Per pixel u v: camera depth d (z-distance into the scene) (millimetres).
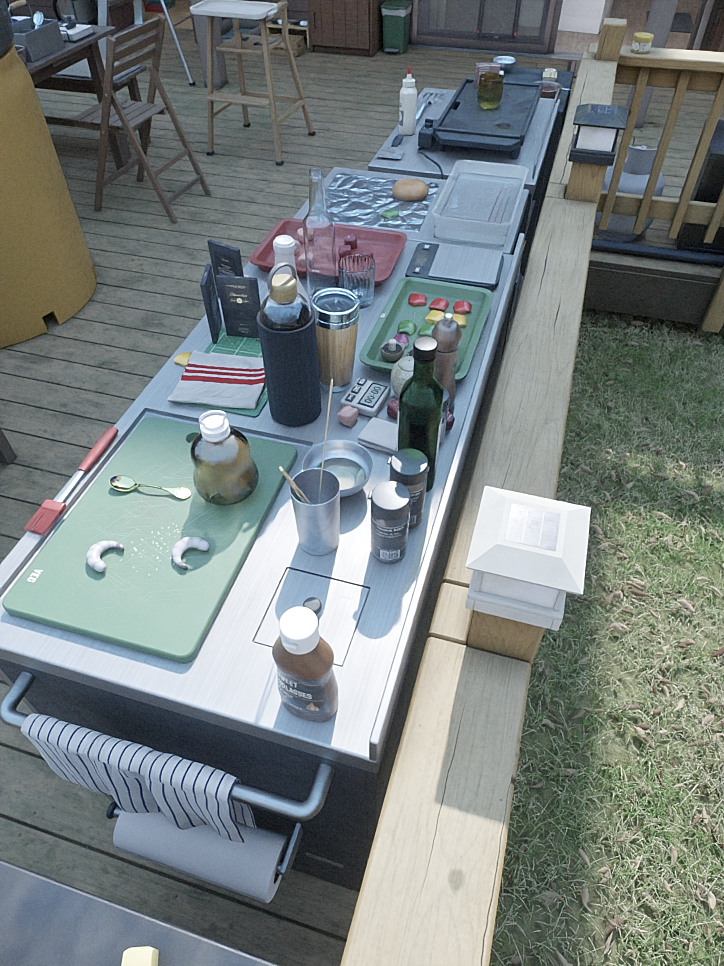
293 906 1458
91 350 2856
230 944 1412
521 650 861
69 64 3490
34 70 3151
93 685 884
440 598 936
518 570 727
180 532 1012
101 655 880
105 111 3286
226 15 3641
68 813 1591
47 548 993
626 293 3413
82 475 1104
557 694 2153
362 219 1717
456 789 761
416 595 874
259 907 1460
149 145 4396
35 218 2693
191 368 1284
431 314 1394
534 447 1140
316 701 770
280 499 1080
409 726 811
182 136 3671
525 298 1458
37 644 891
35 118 2615
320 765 872
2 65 2423
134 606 924
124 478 1082
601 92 2362
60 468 2376
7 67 2453
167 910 1455
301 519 930
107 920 720
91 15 6263
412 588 947
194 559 977
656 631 2343
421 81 5243
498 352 1558
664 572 2485
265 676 858
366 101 4939
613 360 3403
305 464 1060
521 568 727
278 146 4097
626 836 1869
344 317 1118
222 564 971
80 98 5032
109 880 1495
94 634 897
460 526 1023
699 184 3095
